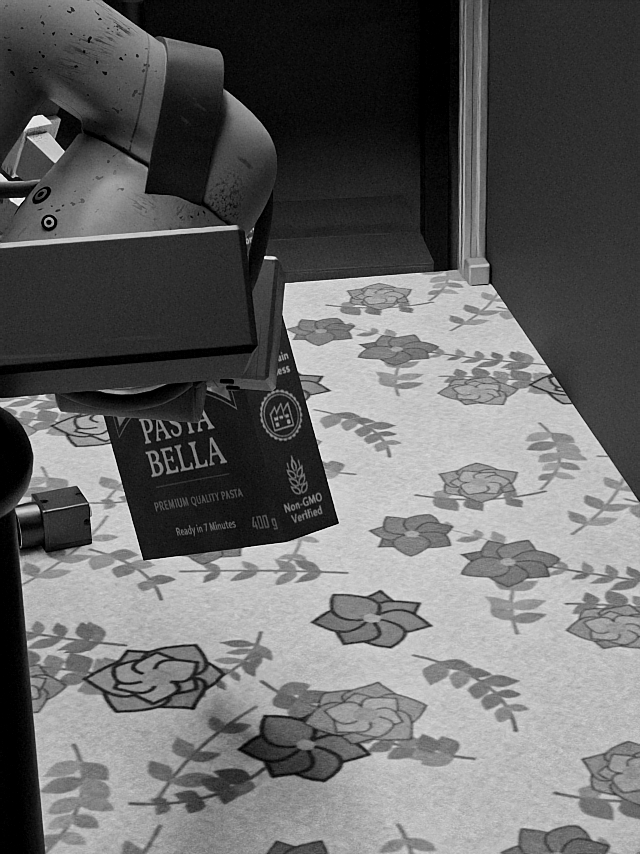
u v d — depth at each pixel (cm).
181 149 78.7
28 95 78.6
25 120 79.6
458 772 111.6
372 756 113.1
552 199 154.3
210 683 120.1
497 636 124.2
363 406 154.1
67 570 132.5
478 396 155.3
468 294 173.8
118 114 78.4
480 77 170.3
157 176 78.7
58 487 143.0
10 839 49.8
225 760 113.0
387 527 136.9
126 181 78.8
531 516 137.9
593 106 141.9
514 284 167.9
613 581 129.9
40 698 119.0
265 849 105.8
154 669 121.6
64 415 153.6
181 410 90.8
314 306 172.0
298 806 109.1
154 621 126.5
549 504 139.4
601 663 121.2
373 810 108.7
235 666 121.7
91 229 78.1
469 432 149.7
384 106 338.9
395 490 141.7
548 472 143.7
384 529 136.6
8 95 77.7
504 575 130.8
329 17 331.8
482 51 169.4
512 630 124.8
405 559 132.9
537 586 129.5
